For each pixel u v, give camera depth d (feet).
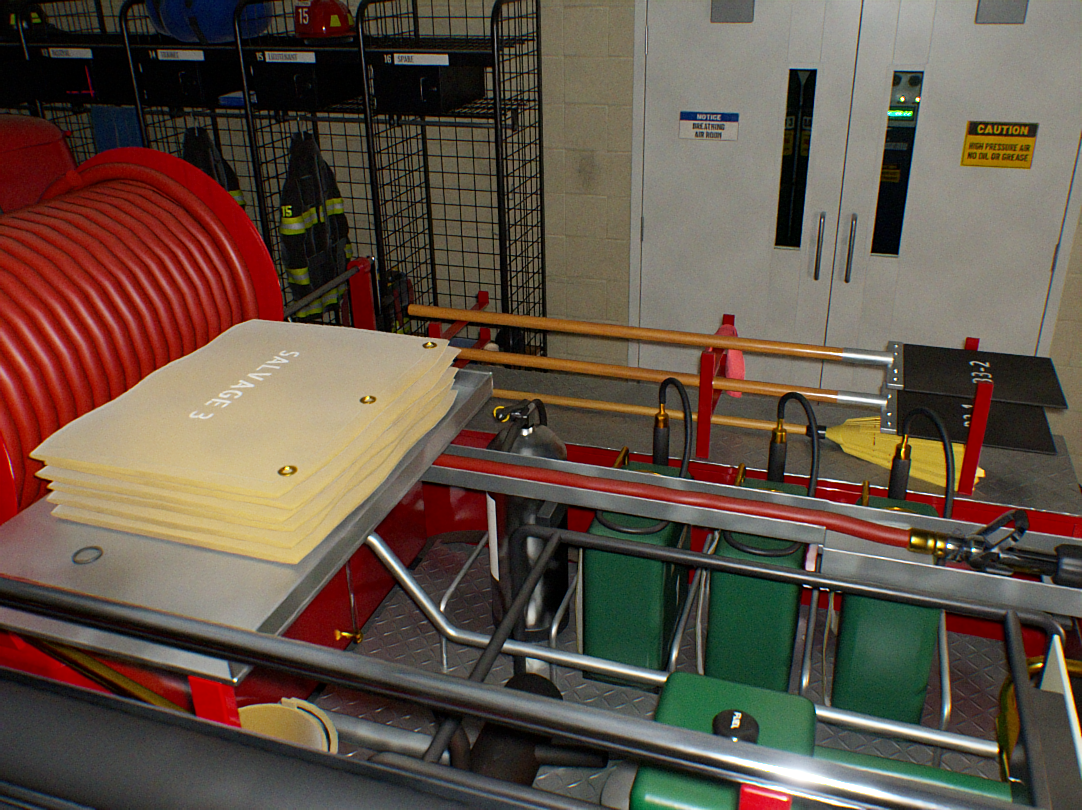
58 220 5.095
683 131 13.756
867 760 4.913
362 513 3.864
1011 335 13.434
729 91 13.334
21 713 2.977
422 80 12.928
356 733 6.086
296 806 2.649
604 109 13.994
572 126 14.250
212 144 15.442
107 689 4.756
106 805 2.828
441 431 4.530
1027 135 12.369
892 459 6.660
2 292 4.512
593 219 14.730
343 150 15.638
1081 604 4.685
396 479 4.124
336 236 15.696
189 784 2.741
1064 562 4.800
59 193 5.824
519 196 14.970
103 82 14.834
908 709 6.064
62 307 4.706
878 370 14.248
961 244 13.163
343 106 13.832
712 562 5.174
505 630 4.684
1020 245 12.926
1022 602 4.781
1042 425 7.101
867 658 6.009
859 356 7.298
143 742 2.851
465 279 15.871
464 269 15.802
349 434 4.000
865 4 12.364
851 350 7.327
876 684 6.065
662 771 4.075
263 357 4.755
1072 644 6.305
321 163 15.102
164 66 14.131
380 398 4.320
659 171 14.103
